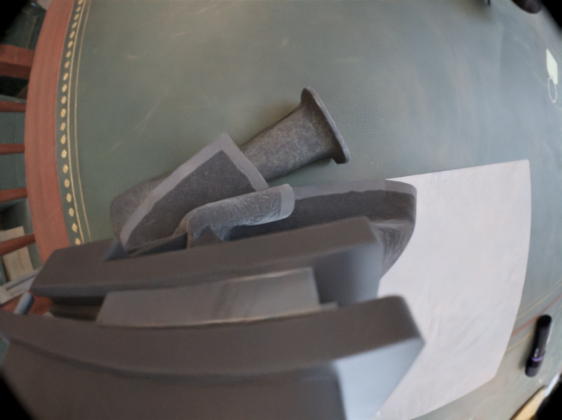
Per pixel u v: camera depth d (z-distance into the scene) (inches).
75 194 6.63
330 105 6.35
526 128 6.30
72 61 5.95
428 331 7.23
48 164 6.46
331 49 6.12
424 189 6.59
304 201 6.48
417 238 6.77
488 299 7.12
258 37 6.07
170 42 6.04
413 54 6.09
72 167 6.50
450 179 6.54
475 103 6.25
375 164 6.55
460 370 7.62
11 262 27.67
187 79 6.22
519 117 6.25
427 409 7.94
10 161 27.18
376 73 6.21
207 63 6.17
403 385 7.58
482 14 5.66
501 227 6.76
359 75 6.22
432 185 6.57
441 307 7.08
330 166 6.56
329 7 5.91
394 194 6.31
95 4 5.60
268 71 6.22
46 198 6.62
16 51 5.72
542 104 6.11
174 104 6.32
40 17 24.14
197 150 6.49
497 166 6.48
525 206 6.67
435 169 6.56
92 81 6.12
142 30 5.93
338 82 6.26
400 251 5.80
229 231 6.35
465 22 5.80
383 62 6.15
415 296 7.02
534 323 7.56
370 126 6.42
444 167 6.55
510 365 7.91
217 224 3.79
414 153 6.50
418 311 7.10
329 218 6.54
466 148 6.46
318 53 6.14
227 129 6.43
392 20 5.93
